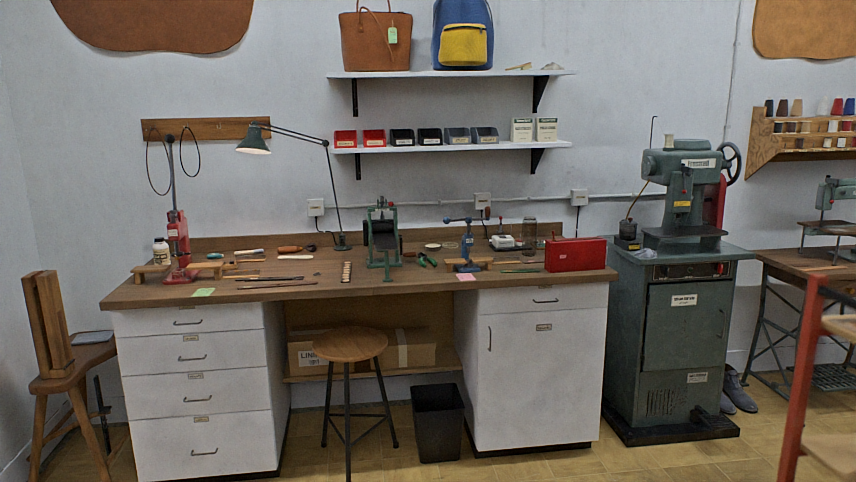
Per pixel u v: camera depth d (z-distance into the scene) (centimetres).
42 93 246.8
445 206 281.9
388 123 268.5
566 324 237.5
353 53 242.1
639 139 286.0
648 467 247.8
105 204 261.4
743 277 313.0
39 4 238.5
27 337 251.0
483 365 237.3
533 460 253.7
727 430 266.1
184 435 228.1
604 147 284.8
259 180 267.5
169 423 226.0
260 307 219.1
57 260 264.8
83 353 243.0
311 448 265.0
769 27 279.3
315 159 268.3
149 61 249.1
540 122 265.6
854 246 301.6
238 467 234.5
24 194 253.9
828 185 267.6
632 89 279.3
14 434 238.5
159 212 265.3
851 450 127.5
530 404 244.7
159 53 248.8
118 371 281.4
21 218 250.7
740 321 319.6
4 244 237.8
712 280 270.1
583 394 246.8
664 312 254.0
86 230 263.1
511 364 238.8
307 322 283.8
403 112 268.1
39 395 222.4
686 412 270.3
